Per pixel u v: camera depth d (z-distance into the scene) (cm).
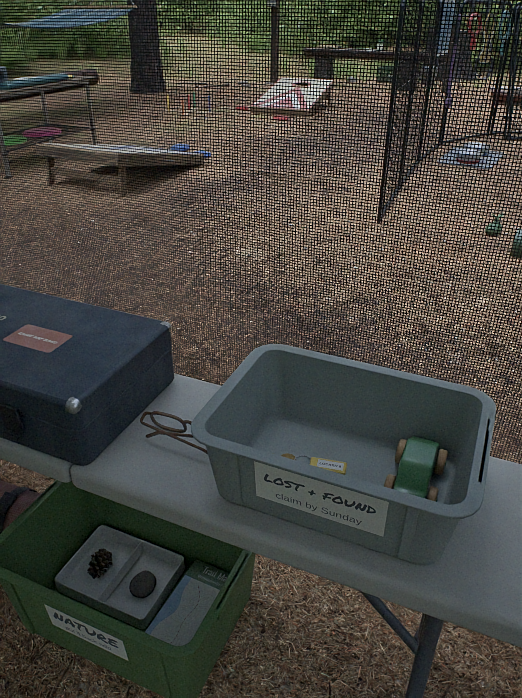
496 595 59.4
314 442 79.7
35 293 96.5
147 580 107.2
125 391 80.0
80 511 113.1
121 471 75.2
